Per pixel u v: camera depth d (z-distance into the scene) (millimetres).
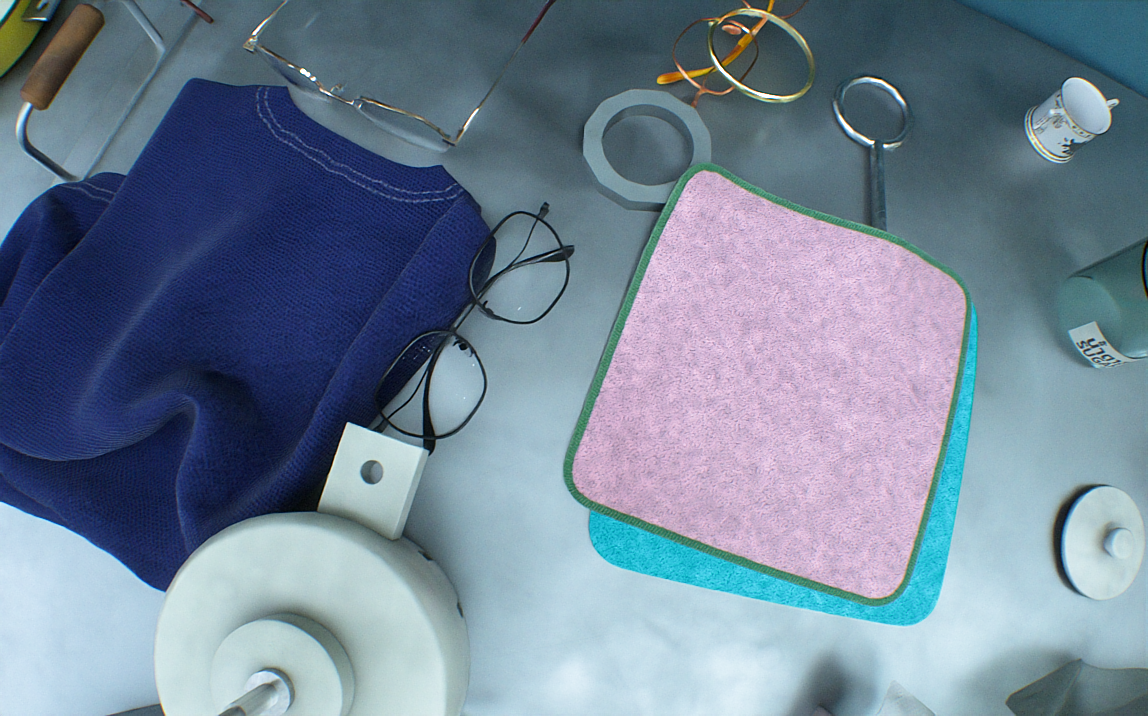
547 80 382
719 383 345
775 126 382
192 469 287
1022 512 340
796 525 331
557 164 371
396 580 232
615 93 382
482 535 328
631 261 361
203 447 288
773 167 377
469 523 329
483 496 332
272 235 345
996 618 327
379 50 383
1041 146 386
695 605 325
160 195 352
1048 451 349
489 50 385
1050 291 370
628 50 389
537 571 325
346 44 383
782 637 323
